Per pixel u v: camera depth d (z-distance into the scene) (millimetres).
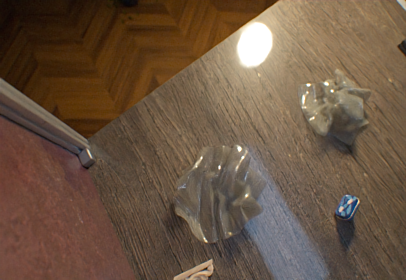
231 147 650
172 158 634
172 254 573
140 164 626
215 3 1679
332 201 624
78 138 585
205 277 558
